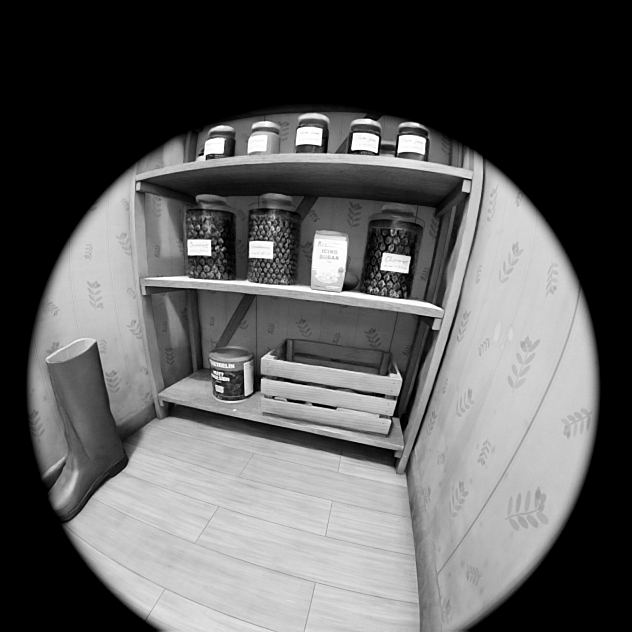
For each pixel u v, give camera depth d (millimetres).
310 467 764
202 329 1054
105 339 665
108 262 617
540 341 279
